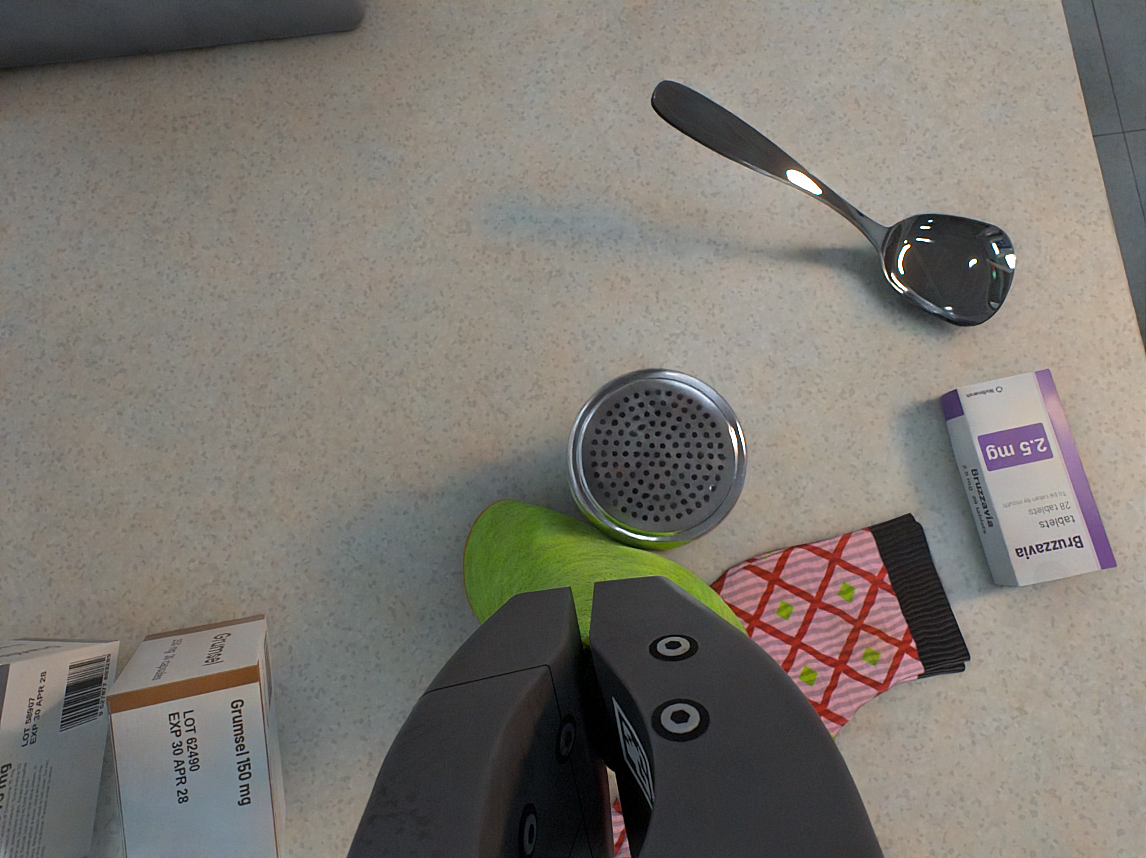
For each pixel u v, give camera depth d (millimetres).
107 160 385
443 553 345
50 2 353
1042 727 323
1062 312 353
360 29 392
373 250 371
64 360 368
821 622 327
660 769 90
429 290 367
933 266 357
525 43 387
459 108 383
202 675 238
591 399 255
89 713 303
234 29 380
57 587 349
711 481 247
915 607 326
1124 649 327
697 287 362
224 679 240
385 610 342
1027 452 323
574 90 382
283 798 303
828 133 373
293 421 358
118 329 369
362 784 330
